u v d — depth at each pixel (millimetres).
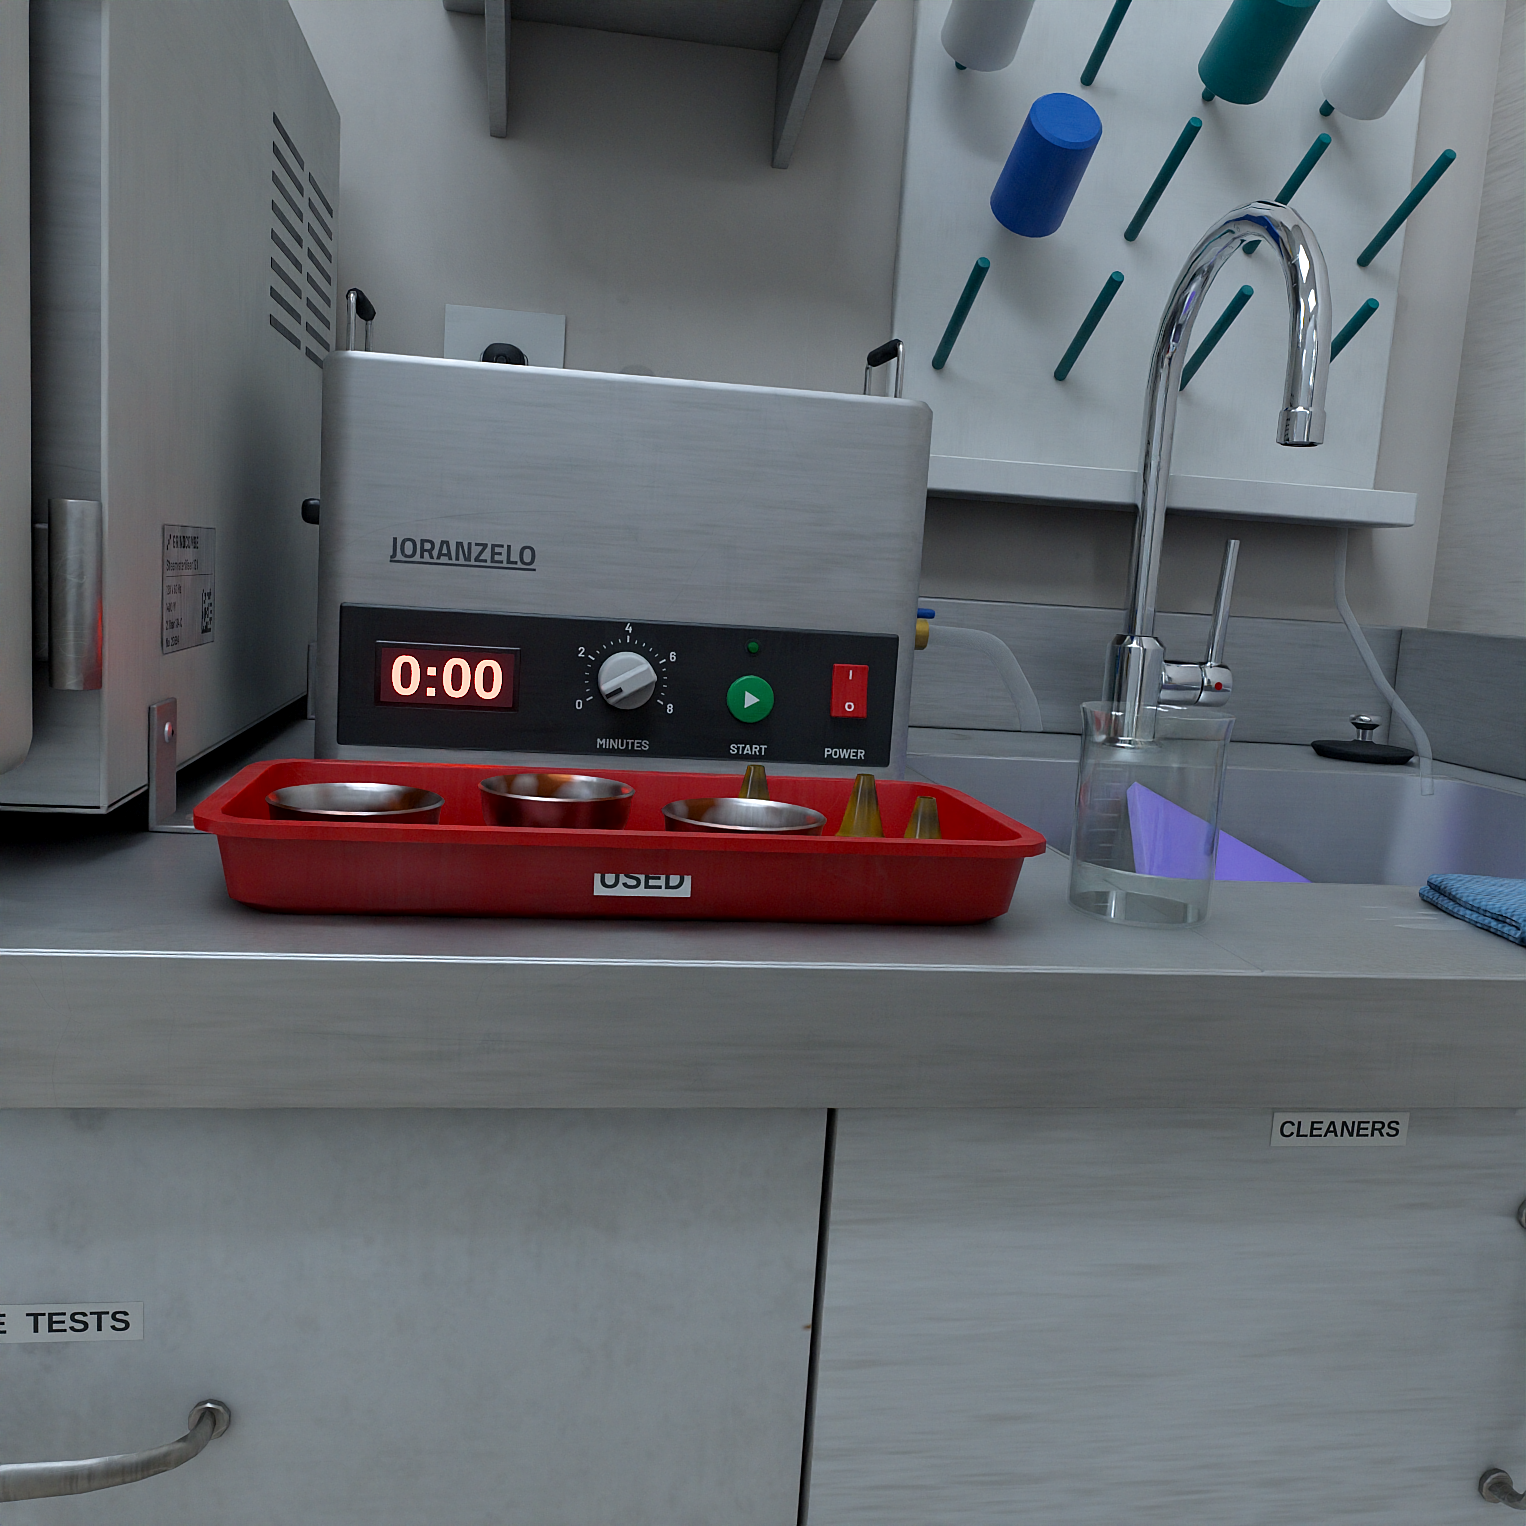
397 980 379
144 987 369
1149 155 1020
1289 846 944
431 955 382
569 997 388
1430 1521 497
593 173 975
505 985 384
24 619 425
